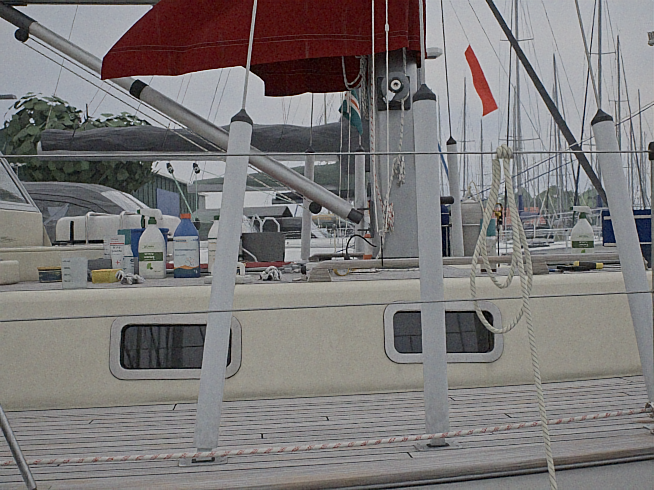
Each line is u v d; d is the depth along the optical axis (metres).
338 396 1.899
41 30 2.858
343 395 1.910
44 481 1.262
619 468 1.246
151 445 1.474
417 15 2.577
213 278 1.435
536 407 1.725
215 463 1.333
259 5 2.570
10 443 1.162
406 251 2.741
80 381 1.849
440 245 1.425
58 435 1.570
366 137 7.310
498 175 1.292
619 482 1.247
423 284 1.421
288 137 7.409
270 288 1.958
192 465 1.327
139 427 1.623
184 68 2.639
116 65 2.643
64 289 1.966
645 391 1.872
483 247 1.298
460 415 1.664
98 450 1.447
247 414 1.723
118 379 1.859
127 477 1.273
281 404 1.821
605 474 1.241
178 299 1.919
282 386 1.901
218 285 1.421
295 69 3.057
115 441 1.511
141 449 1.447
